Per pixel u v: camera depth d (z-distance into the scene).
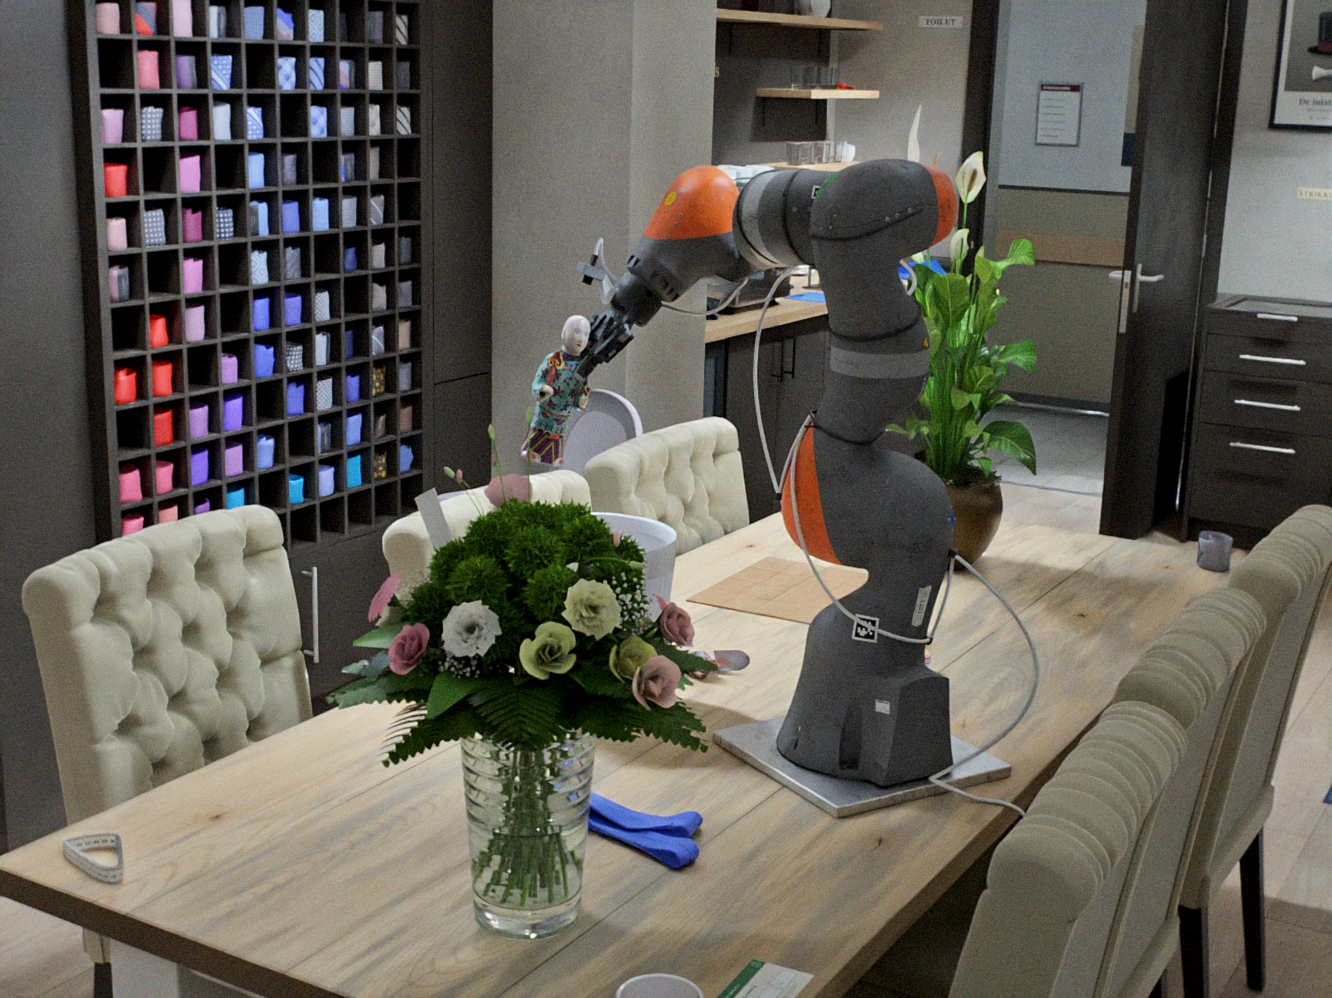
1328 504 6.463
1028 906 1.804
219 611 2.893
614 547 1.942
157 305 3.963
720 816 2.346
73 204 3.686
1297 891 3.887
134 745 2.736
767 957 1.978
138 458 3.938
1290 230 6.816
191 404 4.093
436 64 4.573
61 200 3.658
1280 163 6.786
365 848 2.221
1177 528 6.986
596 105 4.641
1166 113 6.250
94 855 2.181
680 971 1.942
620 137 4.622
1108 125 8.948
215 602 2.884
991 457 8.176
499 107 4.799
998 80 9.080
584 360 2.610
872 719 2.427
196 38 3.848
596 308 4.767
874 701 2.425
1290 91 6.706
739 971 1.946
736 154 6.947
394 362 4.616
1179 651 2.386
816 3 6.991
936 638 3.106
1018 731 2.679
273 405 4.281
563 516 1.916
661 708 1.935
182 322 3.936
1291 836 4.170
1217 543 3.560
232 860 2.178
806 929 2.045
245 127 4.015
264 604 2.980
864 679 2.431
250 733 3.000
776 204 2.422
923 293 3.474
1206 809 2.979
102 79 3.762
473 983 1.905
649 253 2.604
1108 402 9.233
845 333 2.342
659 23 4.642
